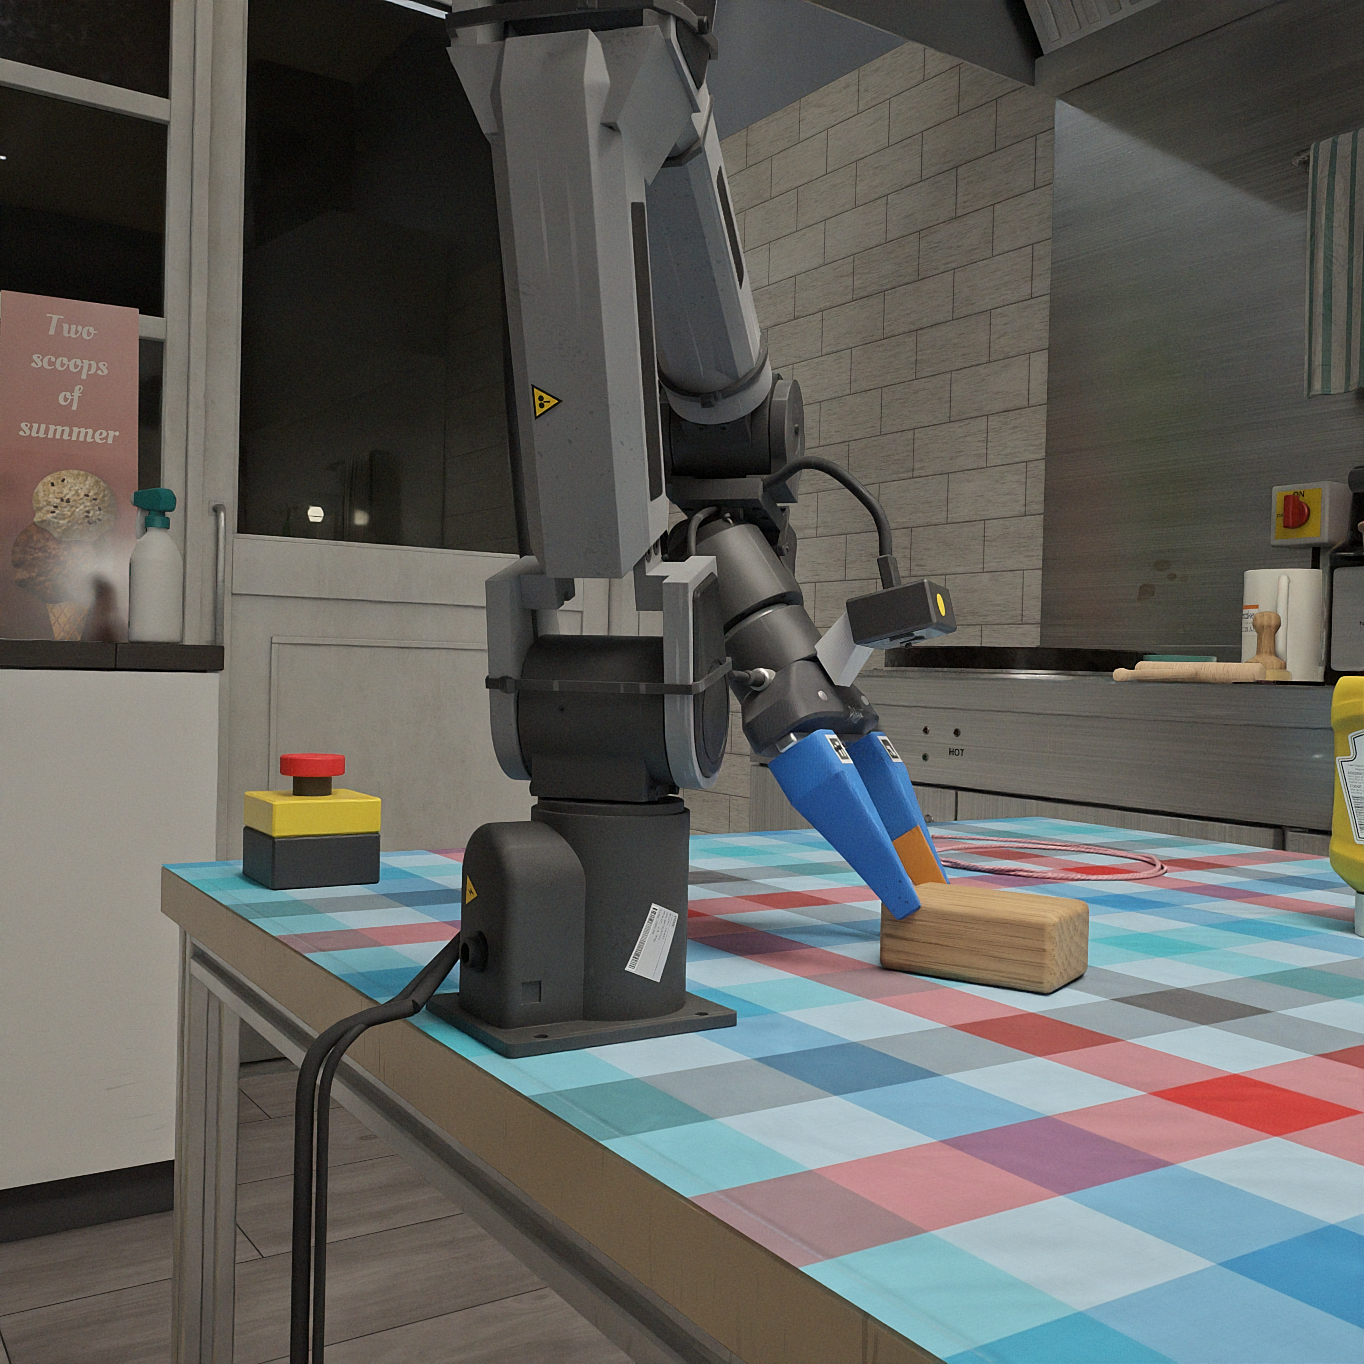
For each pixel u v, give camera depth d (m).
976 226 2.606
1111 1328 0.292
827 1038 0.517
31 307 2.541
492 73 0.463
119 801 2.079
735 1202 0.356
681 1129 0.411
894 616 0.647
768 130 3.158
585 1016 0.514
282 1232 2.122
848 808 0.626
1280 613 1.708
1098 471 2.349
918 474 2.729
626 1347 0.403
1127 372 2.301
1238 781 1.378
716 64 3.337
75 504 2.542
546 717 0.520
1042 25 2.354
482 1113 0.468
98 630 2.538
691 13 0.466
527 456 0.501
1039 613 2.464
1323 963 0.680
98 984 2.069
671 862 0.525
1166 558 2.232
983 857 1.044
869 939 0.712
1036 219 2.482
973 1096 0.451
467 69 0.466
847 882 0.903
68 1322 1.820
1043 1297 0.306
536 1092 0.443
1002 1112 0.435
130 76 2.775
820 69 3.003
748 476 0.700
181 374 2.824
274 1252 2.050
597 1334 1.824
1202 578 2.175
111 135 5.209
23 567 2.489
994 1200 0.362
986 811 1.662
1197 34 2.188
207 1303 0.895
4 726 1.987
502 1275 1.993
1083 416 2.377
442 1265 2.021
